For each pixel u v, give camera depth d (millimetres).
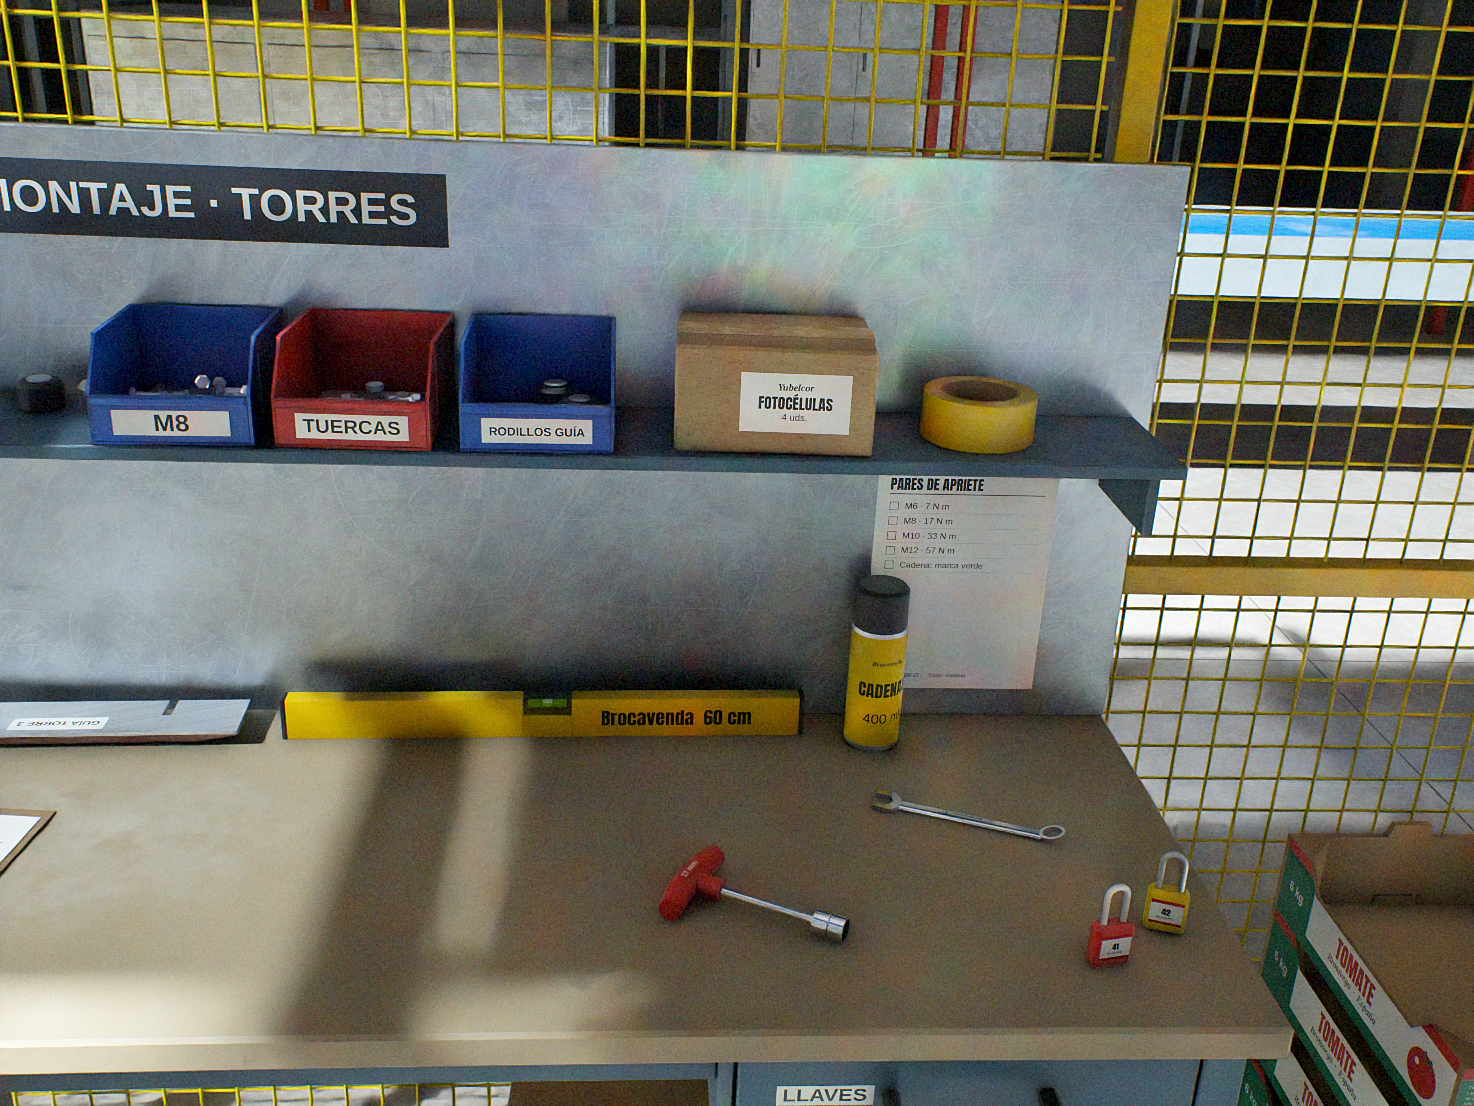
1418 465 1747
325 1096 2319
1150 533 1484
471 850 1428
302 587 1617
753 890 1385
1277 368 7026
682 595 1649
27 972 1238
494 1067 1242
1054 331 1553
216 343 1497
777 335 1424
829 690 1709
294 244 1470
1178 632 4110
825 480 1605
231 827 1450
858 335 1438
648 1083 1791
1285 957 1756
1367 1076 1561
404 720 1617
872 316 1535
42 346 1495
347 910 1332
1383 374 6992
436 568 1618
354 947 1283
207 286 1481
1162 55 1521
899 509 1623
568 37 1474
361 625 1640
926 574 1657
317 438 1377
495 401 1538
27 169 1427
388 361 1515
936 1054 1221
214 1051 1174
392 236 1472
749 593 1653
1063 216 1506
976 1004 1245
